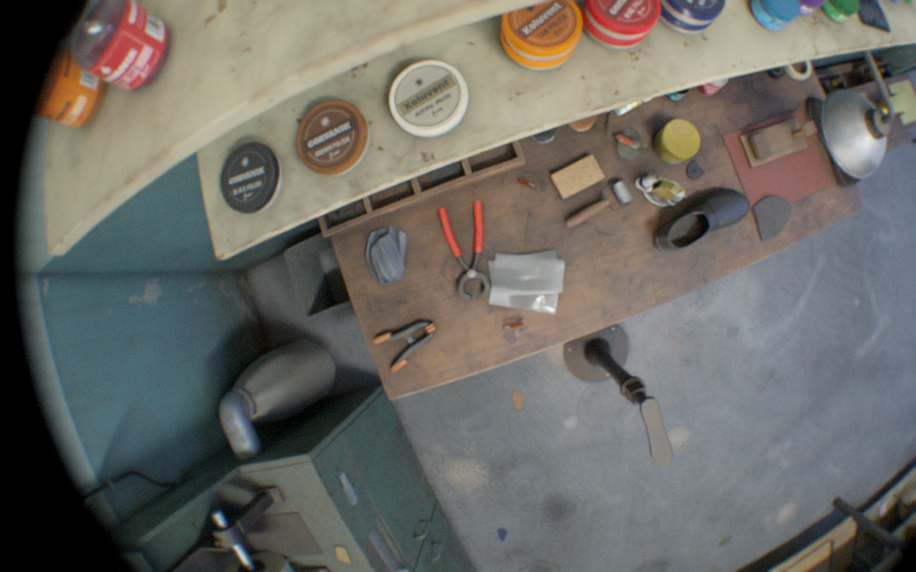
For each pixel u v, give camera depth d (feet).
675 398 5.583
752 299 5.620
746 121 3.637
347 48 0.726
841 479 5.523
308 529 2.946
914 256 5.636
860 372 5.581
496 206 3.613
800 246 5.640
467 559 5.126
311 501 2.955
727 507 5.527
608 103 1.749
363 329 3.585
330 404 4.836
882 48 4.685
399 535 3.728
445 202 3.614
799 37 1.764
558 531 5.525
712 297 5.621
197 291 4.337
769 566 5.477
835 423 5.558
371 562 2.969
